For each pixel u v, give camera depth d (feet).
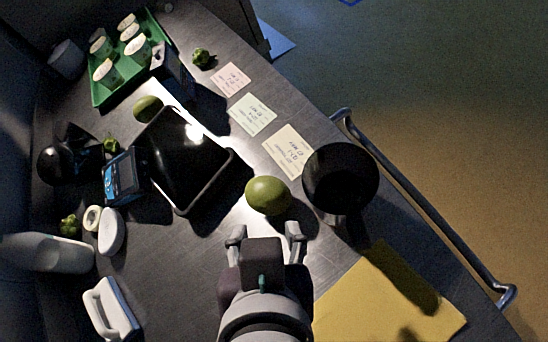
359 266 1.064
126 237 1.456
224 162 1.354
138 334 1.179
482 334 0.791
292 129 1.449
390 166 1.513
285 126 1.470
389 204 1.145
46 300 1.209
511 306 2.694
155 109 1.675
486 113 3.976
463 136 3.951
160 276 1.293
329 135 1.378
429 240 1.026
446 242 3.390
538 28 4.315
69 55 2.342
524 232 3.035
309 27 6.064
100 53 2.256
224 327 0.333
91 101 2.221
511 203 3.273
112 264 1.403
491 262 3.052
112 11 3.088
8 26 2.551
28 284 1.336
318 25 6.016
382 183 1.195
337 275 1.080
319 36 5.833
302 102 1.515
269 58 5.513
